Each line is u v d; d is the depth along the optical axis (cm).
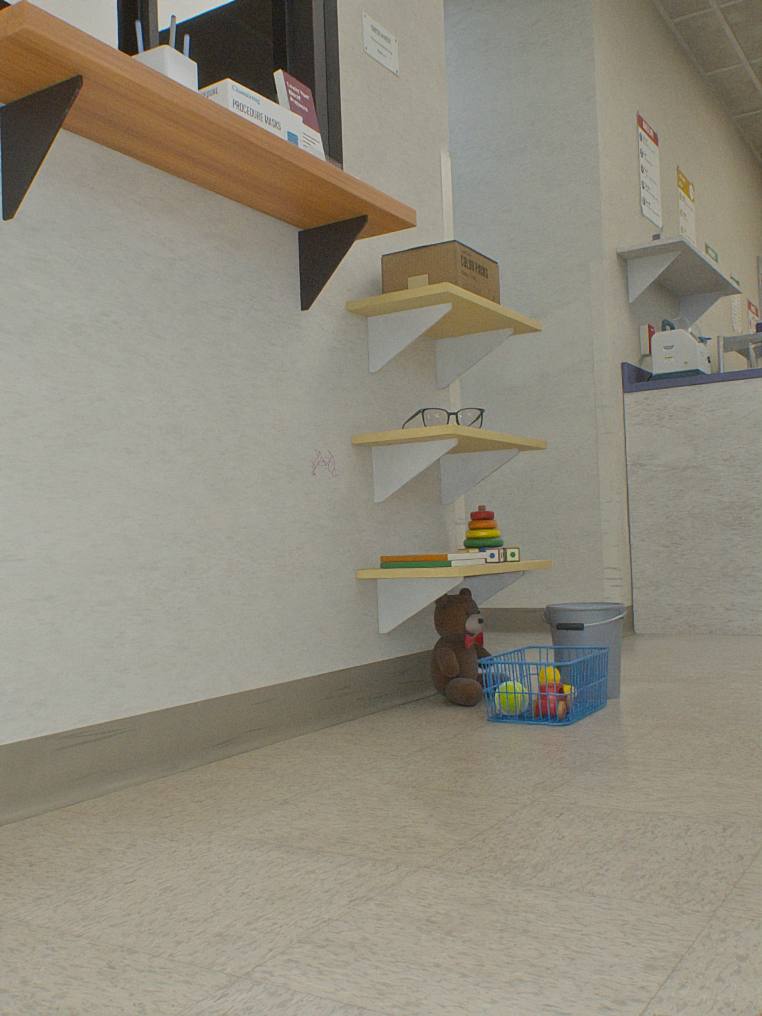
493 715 191.5
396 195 228.8
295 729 186.2
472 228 378.1
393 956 84.2
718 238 505.1
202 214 171.5
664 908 92.7
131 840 121.4
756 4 427.4
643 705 204.7
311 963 83.4
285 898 99.2
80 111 139.0
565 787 139.4
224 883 104.4
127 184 156.7
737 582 340.4
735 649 297.2
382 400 219.2
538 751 163.9
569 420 357.3
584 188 354.8
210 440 170.5
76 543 144.7
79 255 147.7
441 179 247.9
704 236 479.9
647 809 126.6
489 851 111.8
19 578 136.0
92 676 146.1
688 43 459.0
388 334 212.3
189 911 96.6
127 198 156.6
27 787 135.1
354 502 207.7
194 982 80.5
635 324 379.2
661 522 354.2
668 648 306.5
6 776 132.4
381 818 127.0
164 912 96.6
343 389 206.2
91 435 148.1
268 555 182.5
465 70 380.0
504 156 371.3
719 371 455.5
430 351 239.1
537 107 364.4
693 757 155.1
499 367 371.9
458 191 381.4
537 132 364.3
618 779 142.8
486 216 375.1
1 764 131.8
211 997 77.7
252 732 175.8
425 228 239.9
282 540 186.3
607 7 368.4
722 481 343.2
